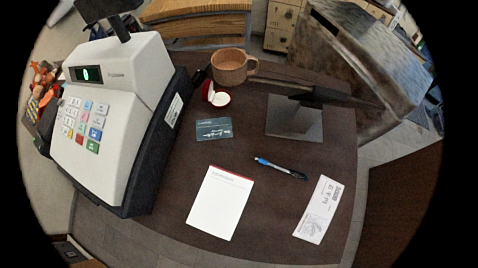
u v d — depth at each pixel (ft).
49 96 1.629
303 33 2.276
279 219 1.002
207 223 0.991
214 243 0.952
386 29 1.732
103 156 0.726
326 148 1.187
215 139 1.261
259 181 1.121
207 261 3.110
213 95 1.345
